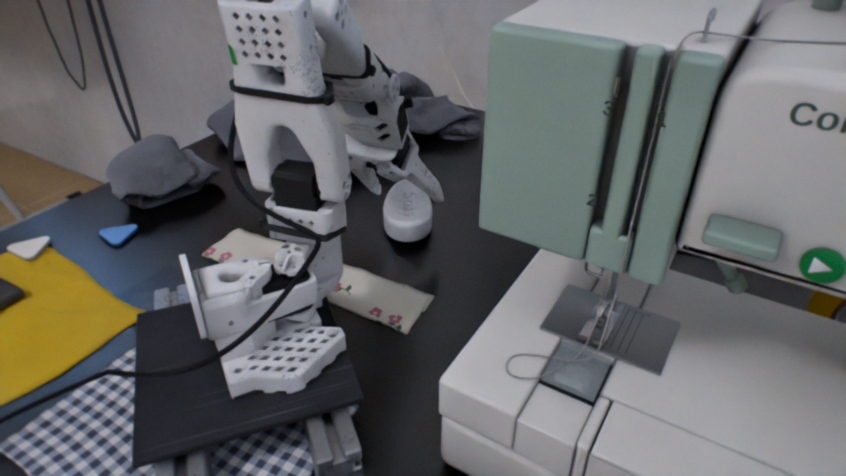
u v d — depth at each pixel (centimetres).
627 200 30.0
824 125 24.4
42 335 52.5
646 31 28.5
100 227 66.8
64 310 55.2
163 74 172.5
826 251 26.3
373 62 47.0
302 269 41.1
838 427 34.6
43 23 192.1
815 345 40.0
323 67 43.8
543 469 36.2
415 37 123.5
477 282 59.0
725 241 26.6
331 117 38.9
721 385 37.1
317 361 43.2
